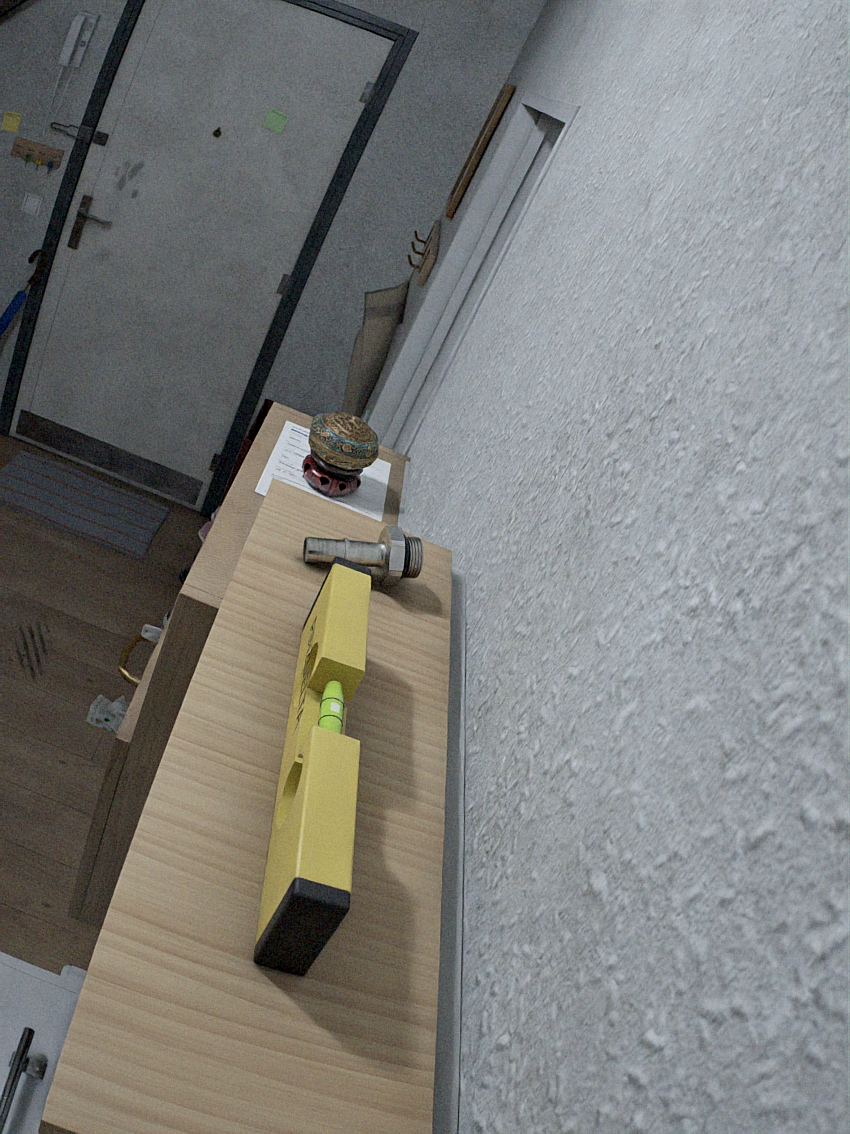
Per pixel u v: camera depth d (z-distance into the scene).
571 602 0.458
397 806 0.445
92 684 2.778
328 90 2.883
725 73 0.514
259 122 2.952
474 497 0.772
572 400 0.595
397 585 0.608
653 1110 0.223
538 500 0.585
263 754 0.435
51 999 1.086
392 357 2.436
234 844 0.384
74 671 2.786
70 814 2.352
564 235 0.828
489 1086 0.322
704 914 0.247
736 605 0.301
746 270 0.388
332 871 0.328
